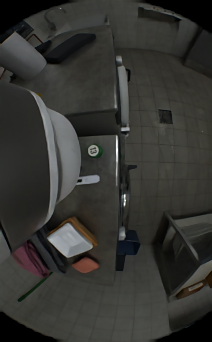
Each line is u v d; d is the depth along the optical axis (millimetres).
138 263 943
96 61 197
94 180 223
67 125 66
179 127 1019
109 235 251
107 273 276
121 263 345
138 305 375
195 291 254
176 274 626
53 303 336
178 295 303
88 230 248
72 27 326
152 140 1098
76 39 160
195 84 845
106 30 158
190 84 870
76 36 156
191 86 873
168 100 991
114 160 226
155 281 627
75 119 267
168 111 1015
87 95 217
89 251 269
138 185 1182
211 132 927
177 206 1132
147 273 765
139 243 1015
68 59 206
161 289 500
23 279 319
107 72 200
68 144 62
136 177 1175
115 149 223
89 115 247
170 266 774
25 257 184
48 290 478
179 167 1080
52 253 275
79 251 218
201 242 903
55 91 227
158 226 1200
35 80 232
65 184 63
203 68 596
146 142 1112
